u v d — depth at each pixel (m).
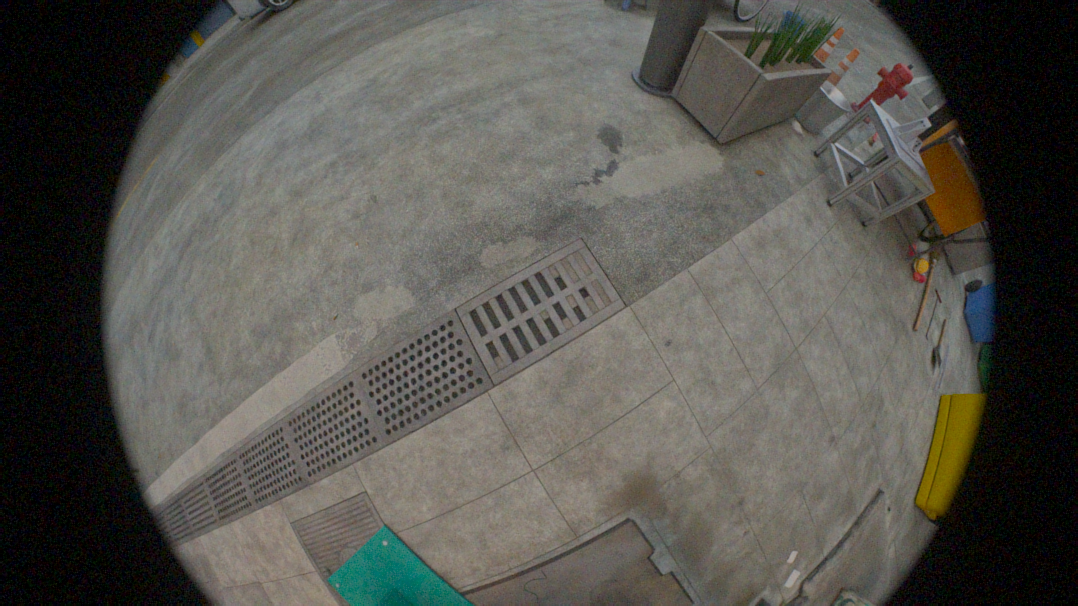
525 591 0.663
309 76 1.280
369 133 1.083
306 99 1.203
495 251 0.930
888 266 0.954
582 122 1.076
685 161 1.037
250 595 0.538
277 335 0.854
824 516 0.684
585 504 0.745
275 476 0.721
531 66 1.183
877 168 0.688
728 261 0.931
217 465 0.700
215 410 0.762
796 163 1.076
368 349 0.850
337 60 1.304
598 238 0.944
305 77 1.283
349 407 0.803
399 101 1.133
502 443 0.790
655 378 0.837
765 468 0.755
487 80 1.155
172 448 0.681
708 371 0.840
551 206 0.972
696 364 0.846
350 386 0.825
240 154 1.122
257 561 0.604
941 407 0.721
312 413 0.791
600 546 0.706
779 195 1.016
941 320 0.880
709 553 0.687
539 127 1.066
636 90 1.144
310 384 0.814
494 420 0.806
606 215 0.965
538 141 1.046
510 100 1.112
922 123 0.464
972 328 0.811
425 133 1.067
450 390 0.825
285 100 1.227
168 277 0.920
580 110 1.096
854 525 0.646
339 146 1.071
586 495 0.753
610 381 0.835
